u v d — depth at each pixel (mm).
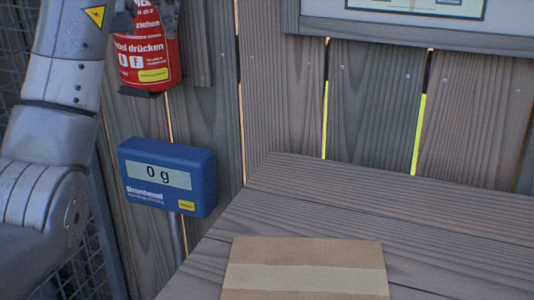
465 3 759
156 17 859
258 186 885
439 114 877
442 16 780
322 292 662
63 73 482
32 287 417
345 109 937
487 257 725
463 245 747
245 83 985
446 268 706
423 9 784
